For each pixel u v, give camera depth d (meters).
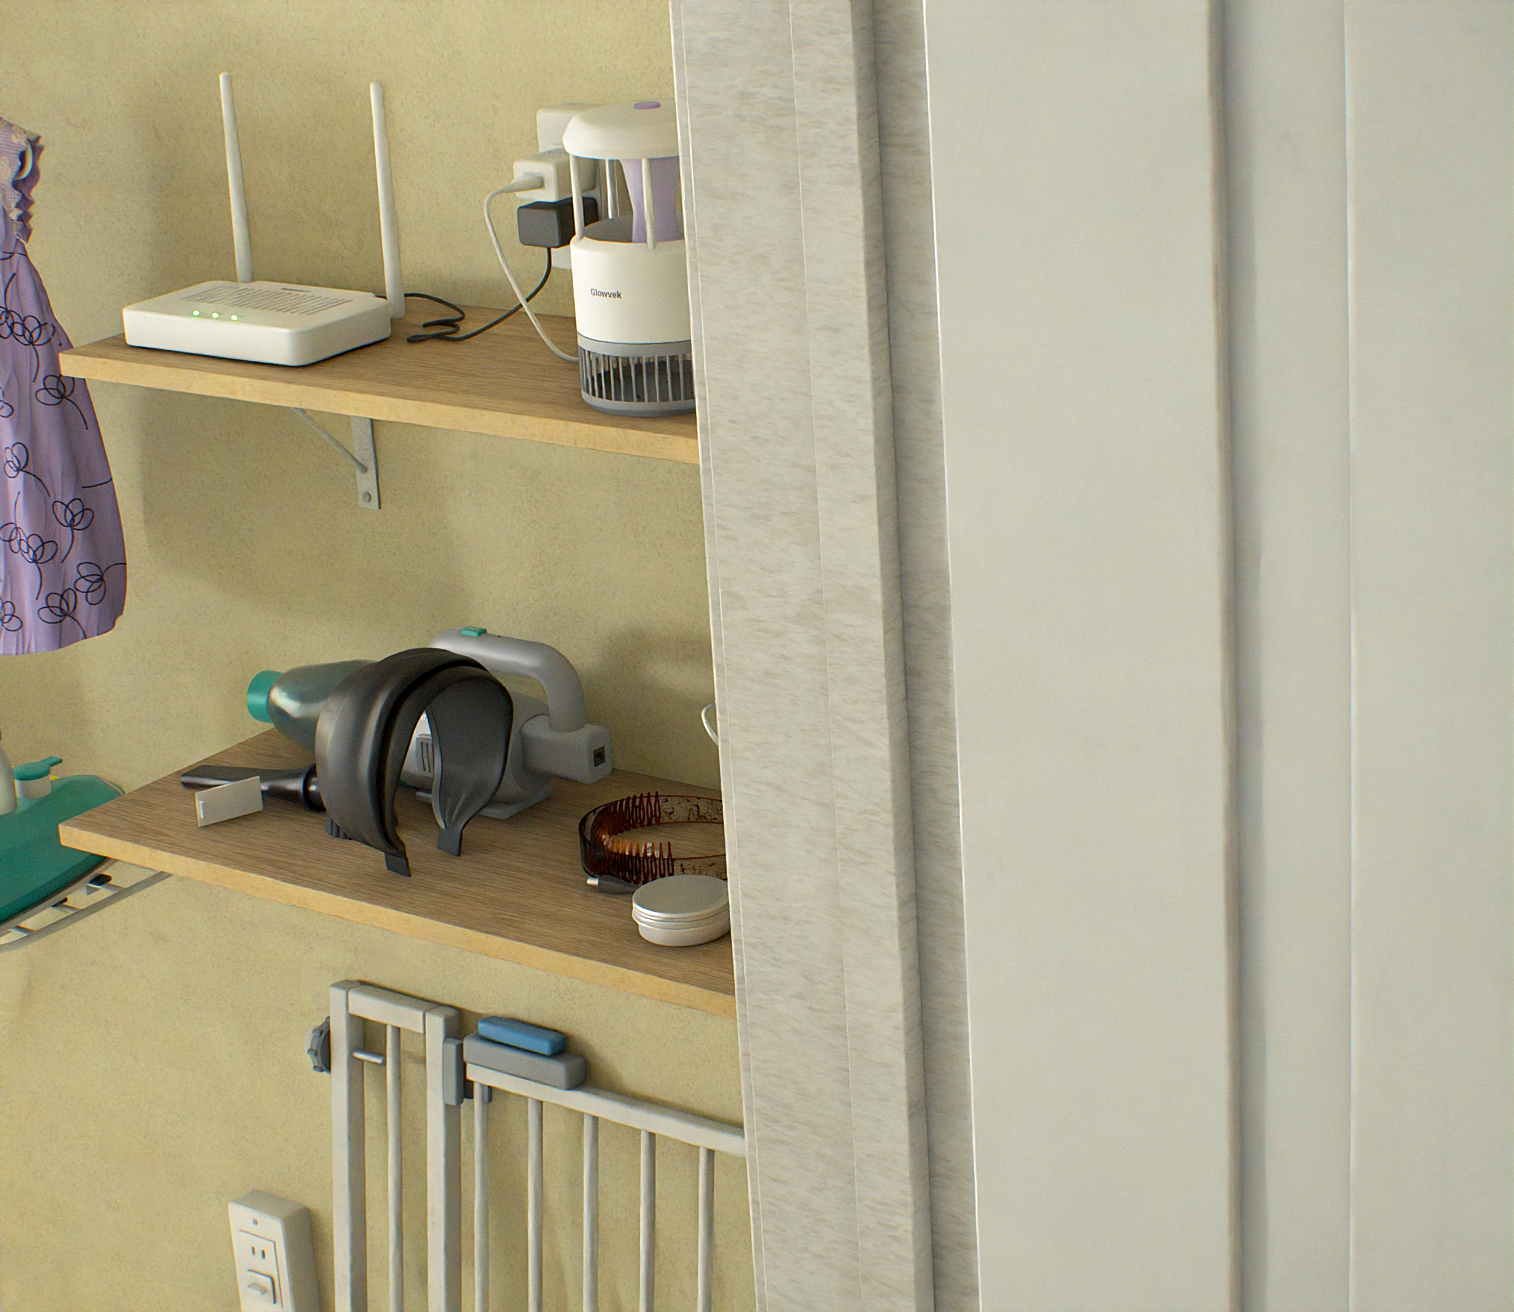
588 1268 2.822
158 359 2.540
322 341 2.489
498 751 2.538
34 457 2.661
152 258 2.842
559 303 2.591
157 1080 3.165
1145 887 1.086
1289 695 1.041
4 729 3.146
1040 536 1.070
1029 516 1.070
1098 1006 1.111
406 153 2.638
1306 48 0.972
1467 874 1.016
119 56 2.795
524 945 2.383
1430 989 1.035
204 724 2.976
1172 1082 1.102
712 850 2.524
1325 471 1.010
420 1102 2.954
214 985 3.073
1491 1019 1.025
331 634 2.847
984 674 1.099
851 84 1.100
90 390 2.937
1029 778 1.100
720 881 2.399
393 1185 2.941
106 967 3.160
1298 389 1.007
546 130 2.502
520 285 2.609
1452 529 0.985
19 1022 3.266
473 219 2.617
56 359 2.656
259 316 2.518
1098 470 1.049
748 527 1.197
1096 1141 1.128
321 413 2.777
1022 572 1.078
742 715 1.224
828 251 1.126
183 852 2.581
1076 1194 1.140
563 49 2.516
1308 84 0.975
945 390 1.075
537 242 2.476
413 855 2.549
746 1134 1.296
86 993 3.190
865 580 1.157
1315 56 0.971
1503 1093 1.030
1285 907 1.064
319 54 2.662
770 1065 1.266
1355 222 0.974
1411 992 1.040
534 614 2.702
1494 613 0.985
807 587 1.189
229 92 2.609
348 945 2.949
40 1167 3.317
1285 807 1.053
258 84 2.711
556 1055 2.808
